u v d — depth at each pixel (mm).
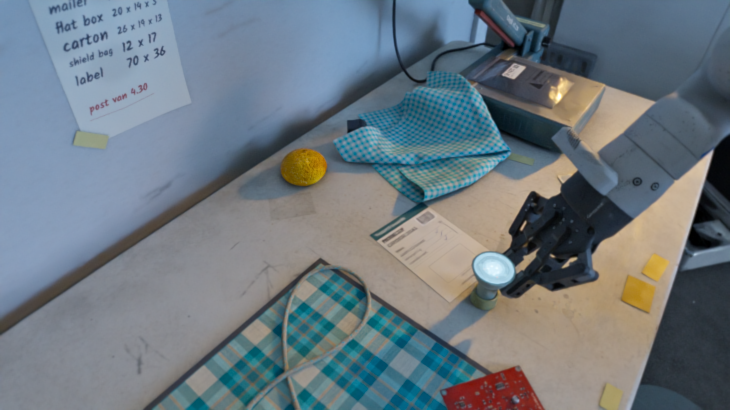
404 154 740
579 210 446
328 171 732
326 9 762
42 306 572
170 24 551
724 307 1418
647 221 657
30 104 462
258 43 677
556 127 740
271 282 570
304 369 481
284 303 542
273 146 807
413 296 557
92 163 548
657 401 898
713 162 1642
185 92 610
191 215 655
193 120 644
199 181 703
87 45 481
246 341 504
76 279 598
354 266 590
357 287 561
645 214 668
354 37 856
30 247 527
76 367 480
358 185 708
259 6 648
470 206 676
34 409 444
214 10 592
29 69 447
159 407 447
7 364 479
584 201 444
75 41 470
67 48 467
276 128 793
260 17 659
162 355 494
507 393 463
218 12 599
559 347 507
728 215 1564
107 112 535
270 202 677
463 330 523
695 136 392
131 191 611
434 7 1044
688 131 393
